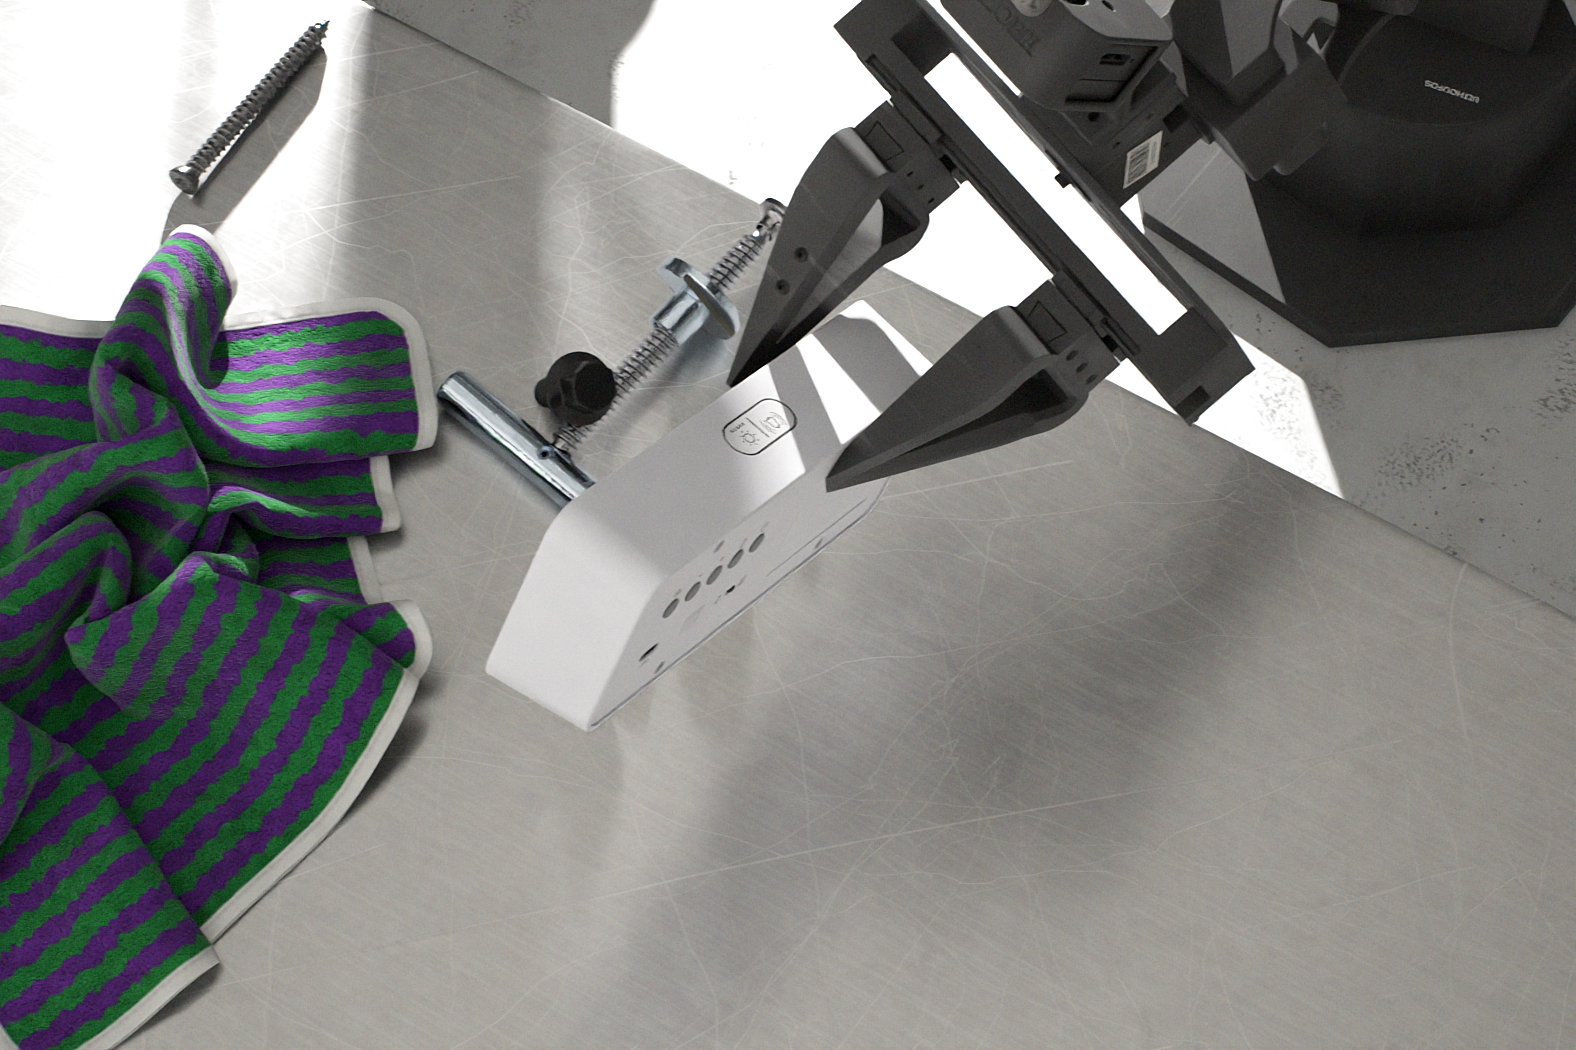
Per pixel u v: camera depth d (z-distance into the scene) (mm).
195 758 1225
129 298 1239
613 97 1489
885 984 1195
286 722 1217
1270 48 1066
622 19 1505
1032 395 1111
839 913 1206
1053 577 1259
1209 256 1449
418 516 1268
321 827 1214
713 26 1504
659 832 1218
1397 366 1438
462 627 1250
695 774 1227
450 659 1244
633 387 1275
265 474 1256
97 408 1237
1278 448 1421
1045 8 999
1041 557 1263
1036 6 996
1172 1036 1188
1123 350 1102
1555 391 1433
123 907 1192
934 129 1104
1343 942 1203
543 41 1500
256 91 1333
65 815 1208
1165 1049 1186
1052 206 1468
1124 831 1219
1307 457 1420
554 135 1335
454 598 1254
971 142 1100
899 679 1242
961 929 1204
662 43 1500
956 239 1461
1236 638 1250
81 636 1196
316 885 1209
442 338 1298
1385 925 1205
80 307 1303
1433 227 1449
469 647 1246
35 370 1278
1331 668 1245
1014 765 1229
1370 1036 1189
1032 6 996
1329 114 1094
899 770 1228
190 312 1265
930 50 1137
